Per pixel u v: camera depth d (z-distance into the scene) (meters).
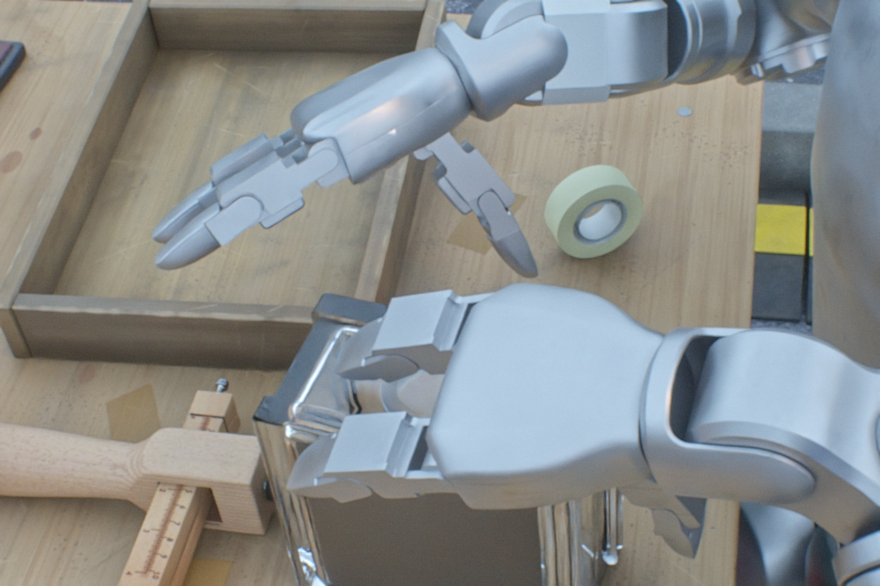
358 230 0.953
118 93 1.028
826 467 0.511
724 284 0.904
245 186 0.744
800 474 0.514
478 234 0.950
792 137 2.117
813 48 0.870
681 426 0.569
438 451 0.568
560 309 0.578
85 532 0.820
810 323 1.994
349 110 0.749
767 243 2.038
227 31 1.080
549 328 0.574
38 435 0.818
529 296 0.590
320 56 1.078
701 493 0.539
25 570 0.806
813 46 0.870
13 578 0.803
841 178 0.654
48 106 1.077
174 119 1.044
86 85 1.090
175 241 0.752
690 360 0.574
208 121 1.039
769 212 2.078
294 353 0.873
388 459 0.587
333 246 0.945
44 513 0.831
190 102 1.055
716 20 0.823
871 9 0.639
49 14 1.155
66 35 1.134
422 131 0.760
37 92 1.090
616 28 0.775
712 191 0.959
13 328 0.892
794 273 2.015
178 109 1.051
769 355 0.521
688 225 0.940
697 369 0.577
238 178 0.757
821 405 0.512
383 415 0.603
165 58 1.093
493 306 0.593
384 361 0.637
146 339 0.882
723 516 0.791
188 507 0.780
